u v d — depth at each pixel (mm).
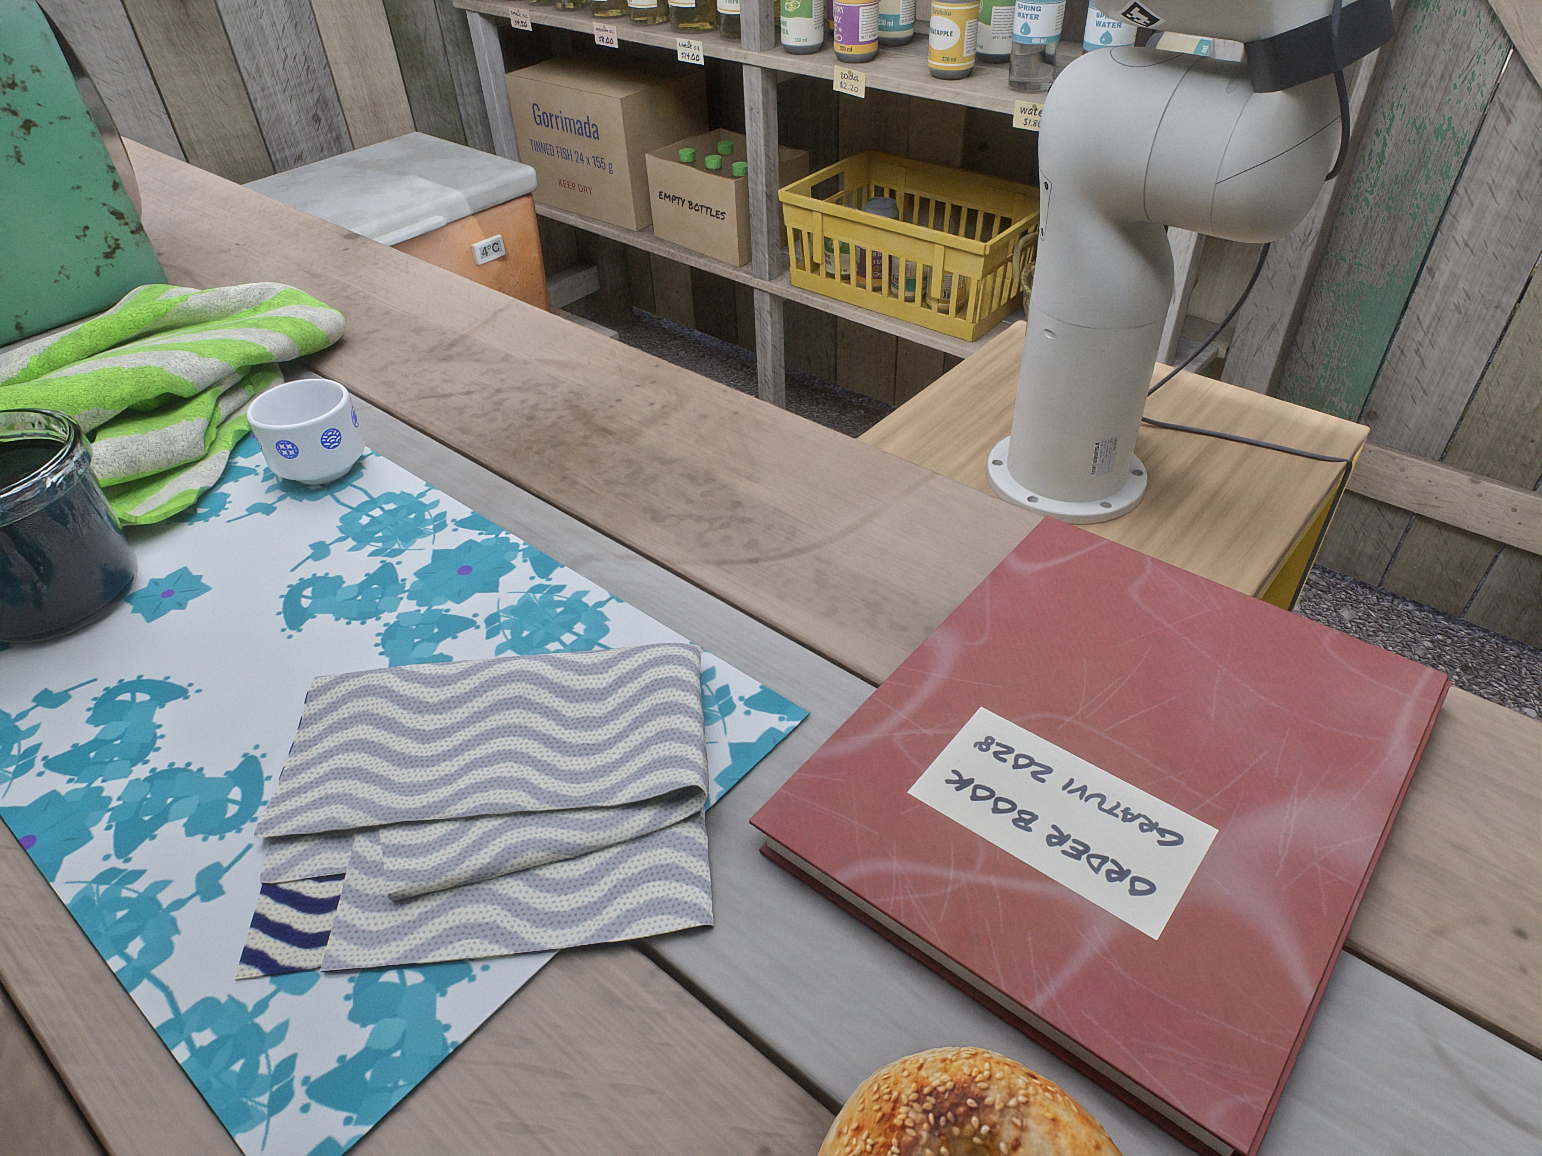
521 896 349
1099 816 352
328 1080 305
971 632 425
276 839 370
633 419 594
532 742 393
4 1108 303
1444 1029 309
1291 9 503
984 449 845
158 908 352
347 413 533
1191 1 534
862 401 2419
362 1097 301
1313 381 1704
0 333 682
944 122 1874
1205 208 587
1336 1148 285
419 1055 310
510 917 343
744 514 520
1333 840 342
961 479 813
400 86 2104
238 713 421
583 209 2189
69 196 683
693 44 1726
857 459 555
